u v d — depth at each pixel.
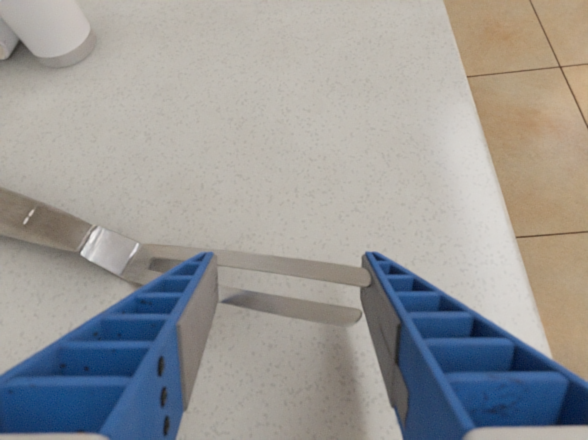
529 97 1.254
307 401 0.163
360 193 0.203
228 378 0.170
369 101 0.229
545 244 1.043
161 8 0.284
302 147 0.219
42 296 0.195
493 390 0.079
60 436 0.063
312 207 0.202
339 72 0.241
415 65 0.237
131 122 0.239
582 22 1.372
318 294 0.182
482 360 0.091
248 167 0.217
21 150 0.238
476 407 0.080
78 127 0.241
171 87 0.249
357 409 0.160
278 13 0.270
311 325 0.176
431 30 0.249
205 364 0.173
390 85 0.232
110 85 0.255
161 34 0.272
